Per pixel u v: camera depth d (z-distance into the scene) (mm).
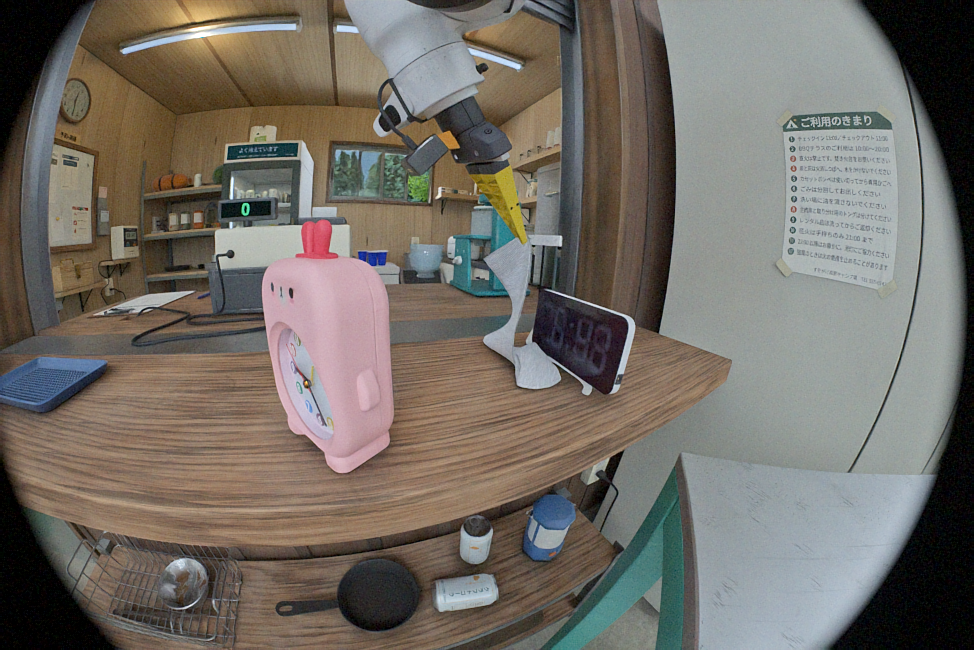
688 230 503
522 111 2259
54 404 81
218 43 857
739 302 407
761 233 352
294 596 308
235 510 103
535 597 372
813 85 179
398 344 392
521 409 246
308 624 262
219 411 183
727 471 149
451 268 2381
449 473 165
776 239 326
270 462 147
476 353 377
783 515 91
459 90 217
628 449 661
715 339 458
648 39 482
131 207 1136
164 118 1259
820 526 67
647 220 582
